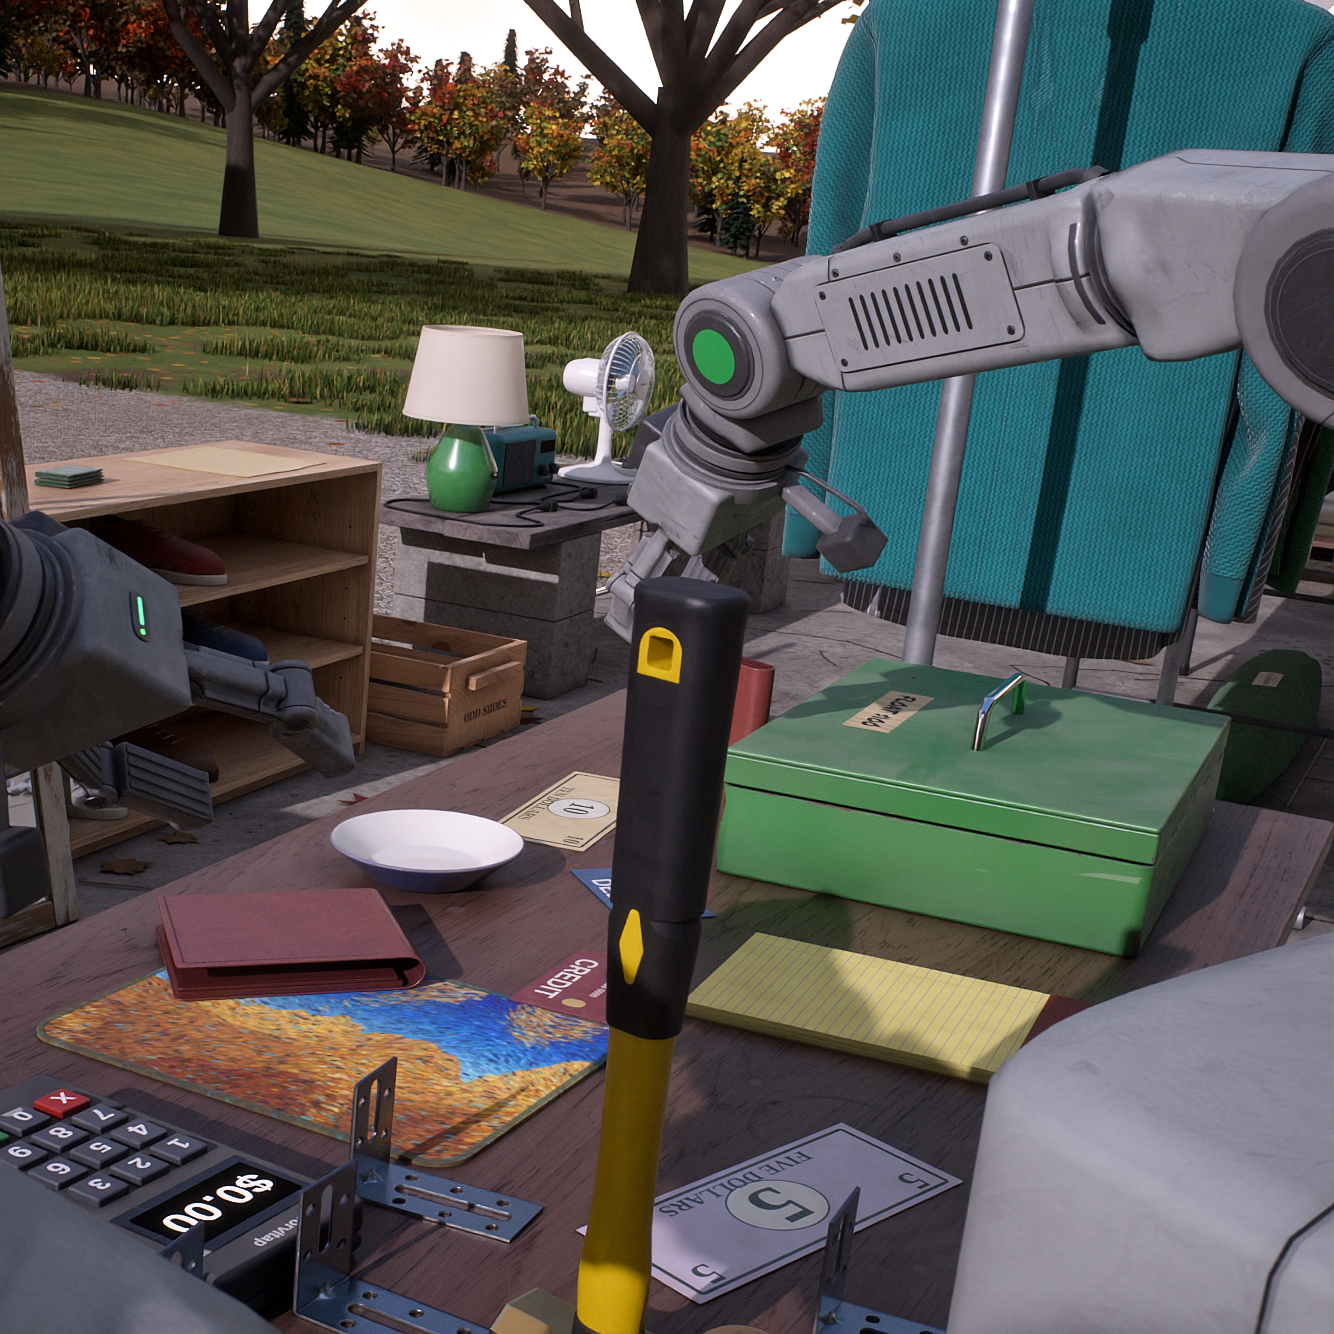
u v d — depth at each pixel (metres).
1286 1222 0.304
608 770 1.375
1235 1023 0.372
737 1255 0.757
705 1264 0.749
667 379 10.862
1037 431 1.911
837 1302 0.723
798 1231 0.779
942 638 5.233
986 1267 0.350
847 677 1.360
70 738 0.603
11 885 0.555
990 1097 0.352
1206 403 1.832
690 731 0.571
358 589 3.663
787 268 0.926
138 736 3.385
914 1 1.866
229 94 33.535
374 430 8.187
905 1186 0.822
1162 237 0.712
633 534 5.429
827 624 5.282
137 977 0.965
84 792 0.665
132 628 0.588
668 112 21.267
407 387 9.705
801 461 1.016
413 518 4.135
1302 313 0.662
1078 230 0.740
